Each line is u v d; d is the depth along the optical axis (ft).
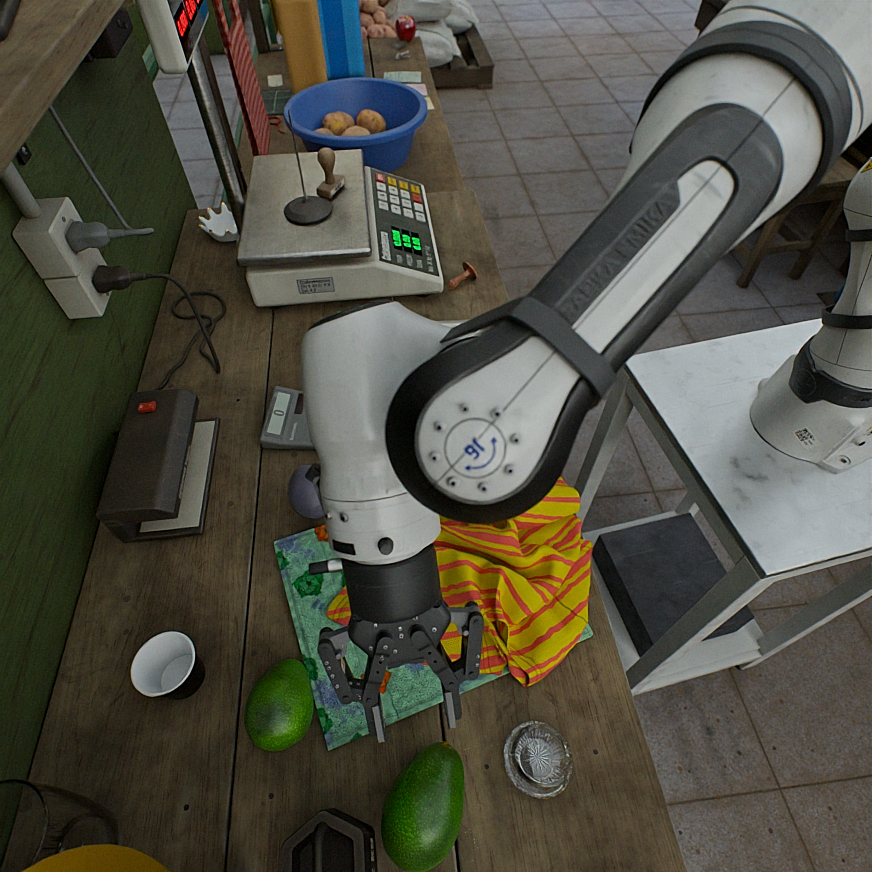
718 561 4.329
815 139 0.951
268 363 2.905
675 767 4.198
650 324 0.898
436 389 0.912
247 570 2.192
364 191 3.188
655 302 0.886
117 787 1.750
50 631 1.962
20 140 1.007
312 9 4.659
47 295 2.137
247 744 1.819
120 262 2.767
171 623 2.066
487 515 0.977
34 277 2.067
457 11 12.108
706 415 2.830
